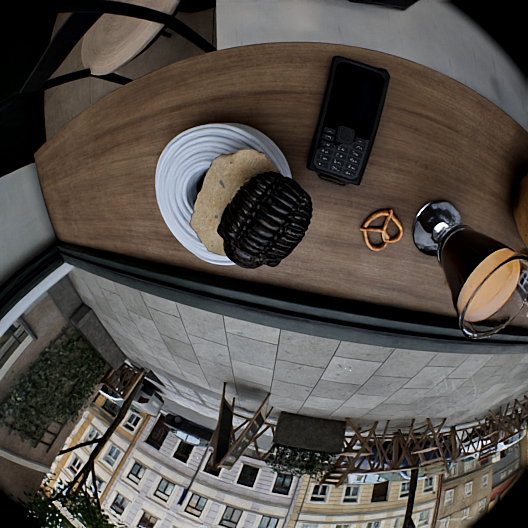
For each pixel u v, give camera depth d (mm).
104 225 369
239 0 109
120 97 195
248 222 142
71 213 391
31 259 413
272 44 126
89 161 281
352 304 287
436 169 150
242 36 159
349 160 175
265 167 147
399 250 222
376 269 248
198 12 335
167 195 216
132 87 183
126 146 247
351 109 143
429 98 106
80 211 373
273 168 146
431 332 243
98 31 146
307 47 120
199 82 171
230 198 161
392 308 275
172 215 230
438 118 115
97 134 242
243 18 135
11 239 321
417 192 175
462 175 136
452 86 80
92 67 227
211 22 375
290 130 187
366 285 267
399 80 110
